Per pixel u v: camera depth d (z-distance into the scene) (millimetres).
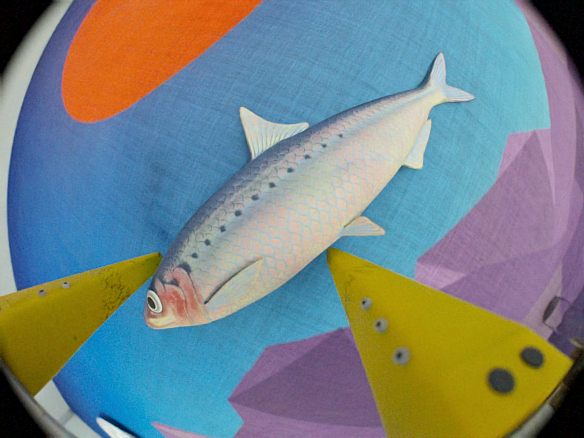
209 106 96
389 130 75
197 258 72
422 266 102
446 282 102
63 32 83
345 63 88
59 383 225
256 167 78
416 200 97
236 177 79
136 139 101
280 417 130
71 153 107
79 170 108
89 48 90
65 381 202
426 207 97
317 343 113
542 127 76
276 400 125
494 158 88
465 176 92
